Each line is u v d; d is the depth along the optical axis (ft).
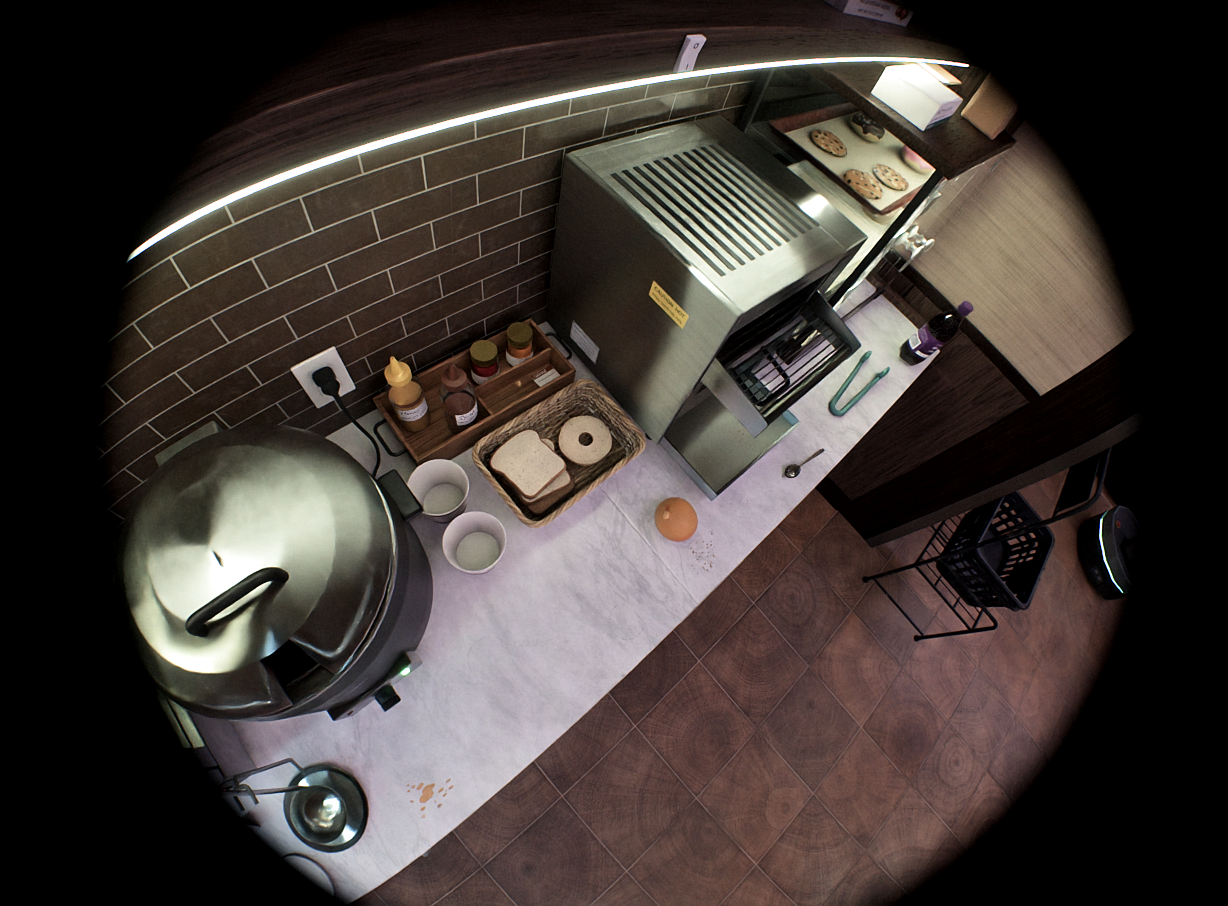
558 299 2.890
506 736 2.186
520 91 0.943
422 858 3.956
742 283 1.961
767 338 2.608
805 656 5.668
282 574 1.241
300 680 1.342
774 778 4.971
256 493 1.343
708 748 4.982
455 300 2.498
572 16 0.974
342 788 1.916
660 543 2.787
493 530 2.487
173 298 1.386
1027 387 3.836
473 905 3.854
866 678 5.704
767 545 6.210
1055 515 3.827
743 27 1.184
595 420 2.952
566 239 2.474
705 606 5.676
